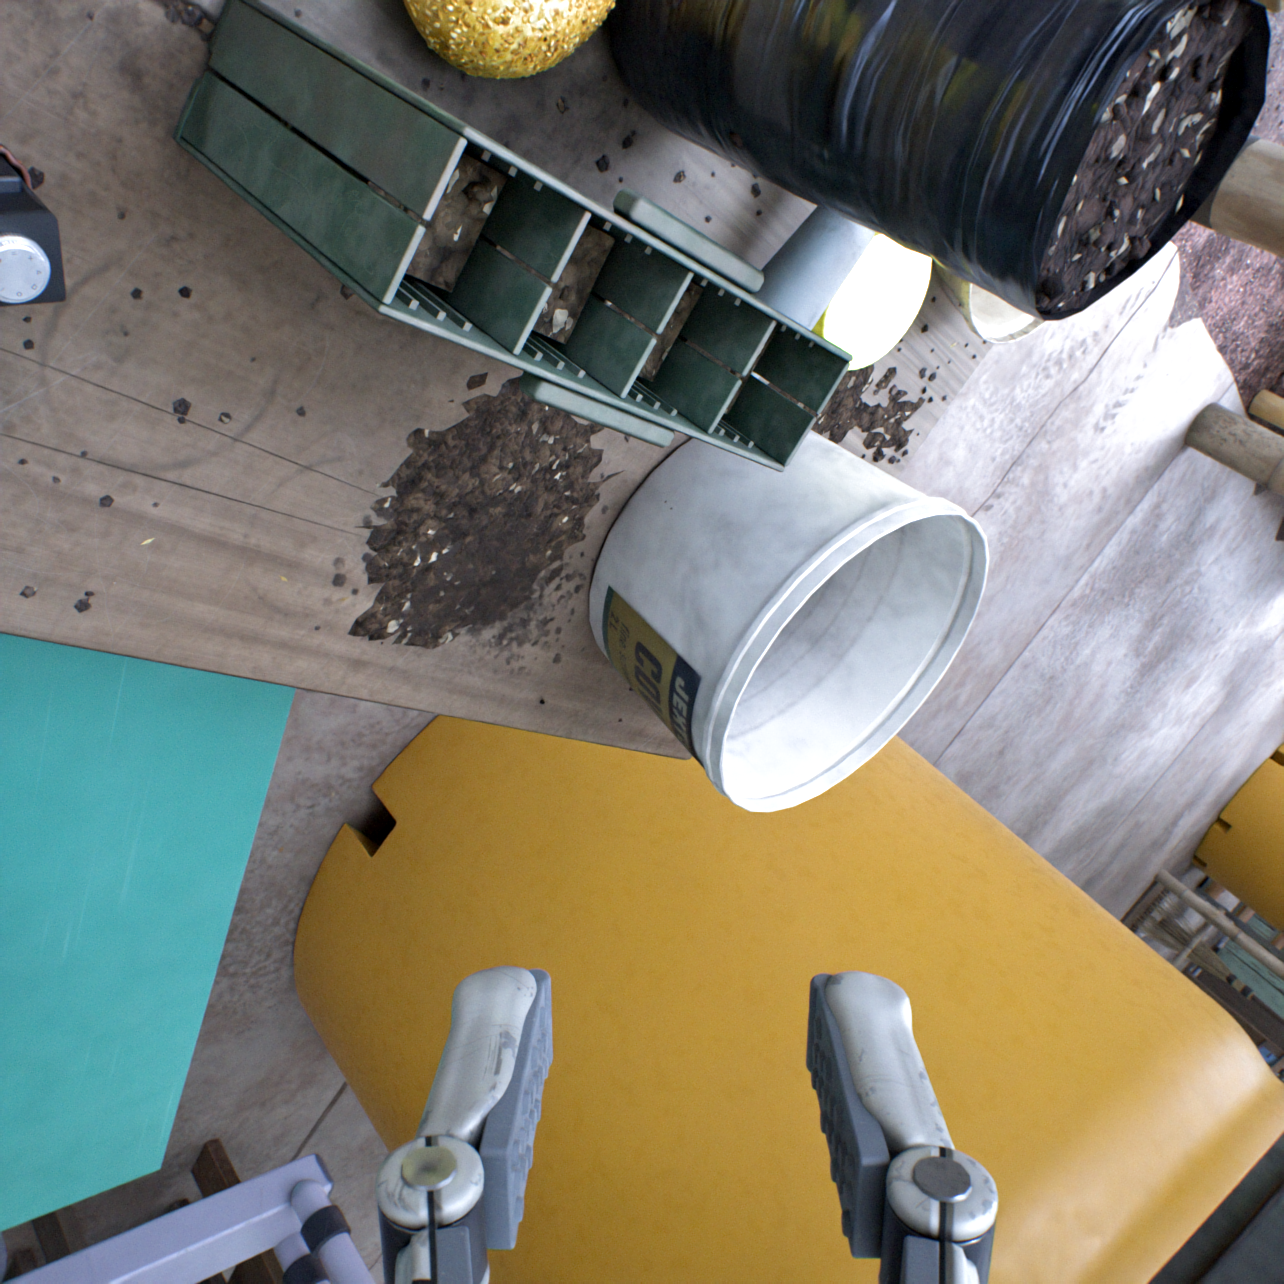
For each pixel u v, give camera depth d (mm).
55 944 684
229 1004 1620
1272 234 1328
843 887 1302
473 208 293
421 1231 123
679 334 371
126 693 610
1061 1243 1055
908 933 1262
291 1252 644
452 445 450
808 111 327
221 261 354
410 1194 126
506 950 1352
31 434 348
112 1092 798
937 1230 122
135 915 711
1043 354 1977
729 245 484
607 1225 1202
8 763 590
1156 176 316
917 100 302
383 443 432
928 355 623
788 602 469
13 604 377
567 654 578
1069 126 272
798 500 497
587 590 558
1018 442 2107
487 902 1386
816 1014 162
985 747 2964
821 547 477
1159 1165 1108
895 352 603
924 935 1262
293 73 288
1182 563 3086
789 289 460
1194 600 3348
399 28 347
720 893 1303
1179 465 2663
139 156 322
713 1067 1201
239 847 734
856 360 535
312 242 275
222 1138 1809
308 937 1587
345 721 1433
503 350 288
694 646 499
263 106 302
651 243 294
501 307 294
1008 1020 1192
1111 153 288
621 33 377
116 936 711
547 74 386
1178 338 2270
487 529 488
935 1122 137
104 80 306
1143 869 5275
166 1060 814
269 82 294
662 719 550
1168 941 5626
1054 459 2240
